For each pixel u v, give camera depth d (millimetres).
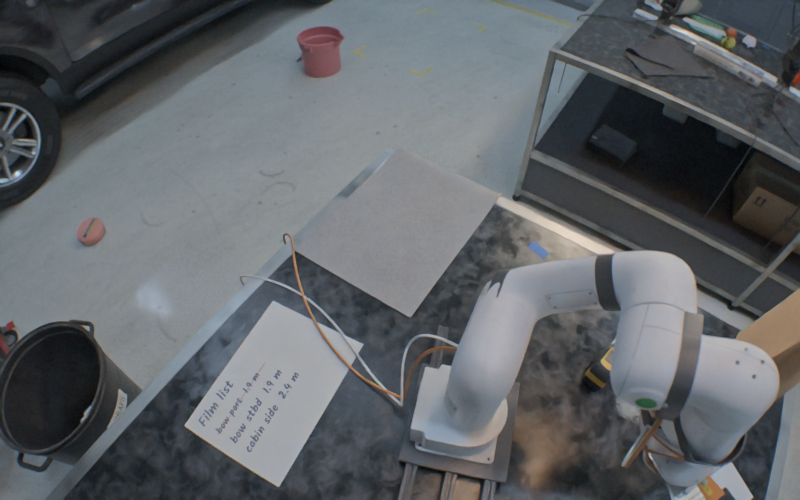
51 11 1807
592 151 1976
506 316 528
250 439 720
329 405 765
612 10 1875
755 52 1765
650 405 368
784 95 1525
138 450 690
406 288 915
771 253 1625
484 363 493
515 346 513
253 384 783
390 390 786
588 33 1686
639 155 1976
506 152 2433
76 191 2229
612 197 1859
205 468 683
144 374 1603
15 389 1122
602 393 780
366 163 2355
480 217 1036
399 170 1126
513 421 723
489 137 2510
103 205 2161
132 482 654
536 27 3461
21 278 1853
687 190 1841
